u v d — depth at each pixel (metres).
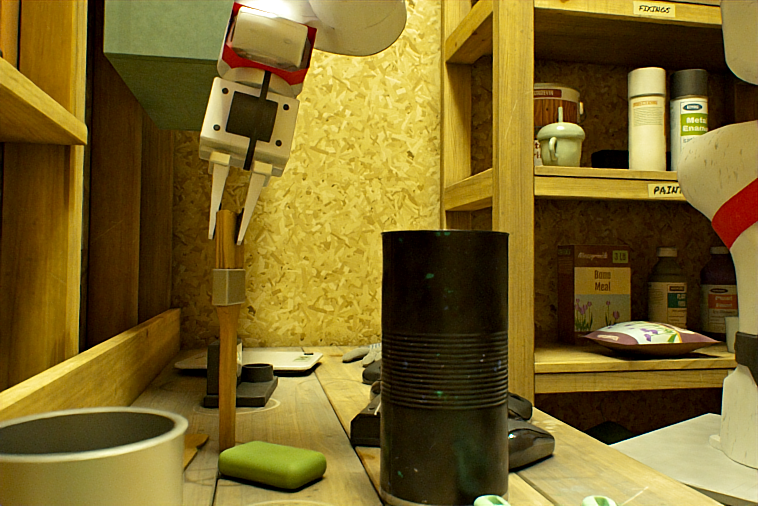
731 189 0.741
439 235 0.463
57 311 0.619
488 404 0.467
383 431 0.491
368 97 1.458
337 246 1.432
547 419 0.749
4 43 0.580
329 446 0.631
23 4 0.612
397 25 0.673
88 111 0.925
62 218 0.623
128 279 0.942
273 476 0.505
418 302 0.467
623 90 1.587
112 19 0.734
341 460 0.585
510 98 1.122
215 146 0.614
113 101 0.947
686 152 0.799
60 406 0.529
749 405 0.719
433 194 1.480
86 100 0.914
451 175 1.451
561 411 1.524
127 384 0.803
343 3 0.609
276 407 0.802
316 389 0.921
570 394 1.530
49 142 0.613
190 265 1.368
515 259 1.113
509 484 0.524
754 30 0.700
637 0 1.183
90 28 0.929
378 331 1.443
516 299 1.111
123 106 0.949
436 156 1.485
